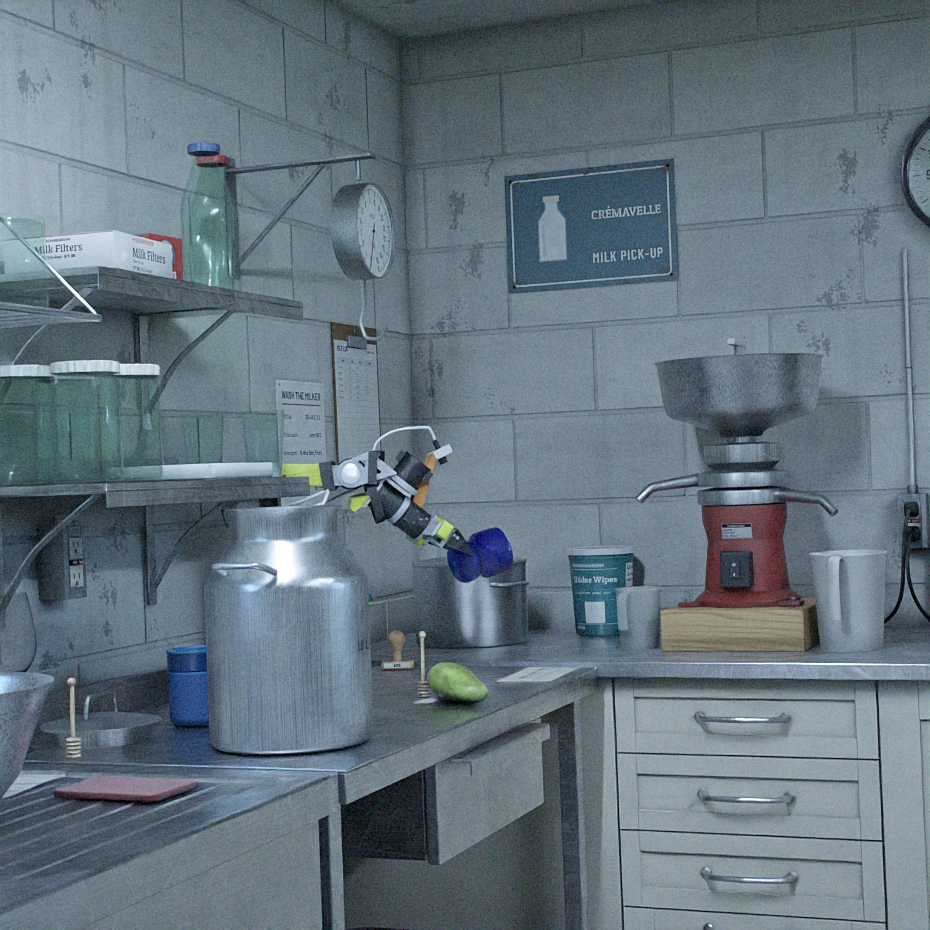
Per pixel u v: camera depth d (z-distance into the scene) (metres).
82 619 2.737
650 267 3.808
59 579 2.616
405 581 3.944
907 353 3.596
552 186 3.891
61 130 2.735
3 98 2.597
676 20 3.784
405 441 3.974
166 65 3.042
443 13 3.805
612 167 3.838
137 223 2.933
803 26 3.681
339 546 2.398
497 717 2.709
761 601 3.341
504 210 3.937
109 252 2.420
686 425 3.784
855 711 3.088
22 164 2.634
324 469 2.997
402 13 3.792
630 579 3.714
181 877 1.811
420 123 4.011
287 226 3.457
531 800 2.861
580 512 3.877
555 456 3.897
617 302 3.840
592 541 3.867
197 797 2.077
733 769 3.163
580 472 3.875
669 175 3.790
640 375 3.821
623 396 3.836
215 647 2.359
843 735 3.096
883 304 3.628
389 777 2.315
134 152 2.932
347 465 2.991
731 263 3.744
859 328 3.643
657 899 3.219
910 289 3.604
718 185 3.752
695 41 3.769
